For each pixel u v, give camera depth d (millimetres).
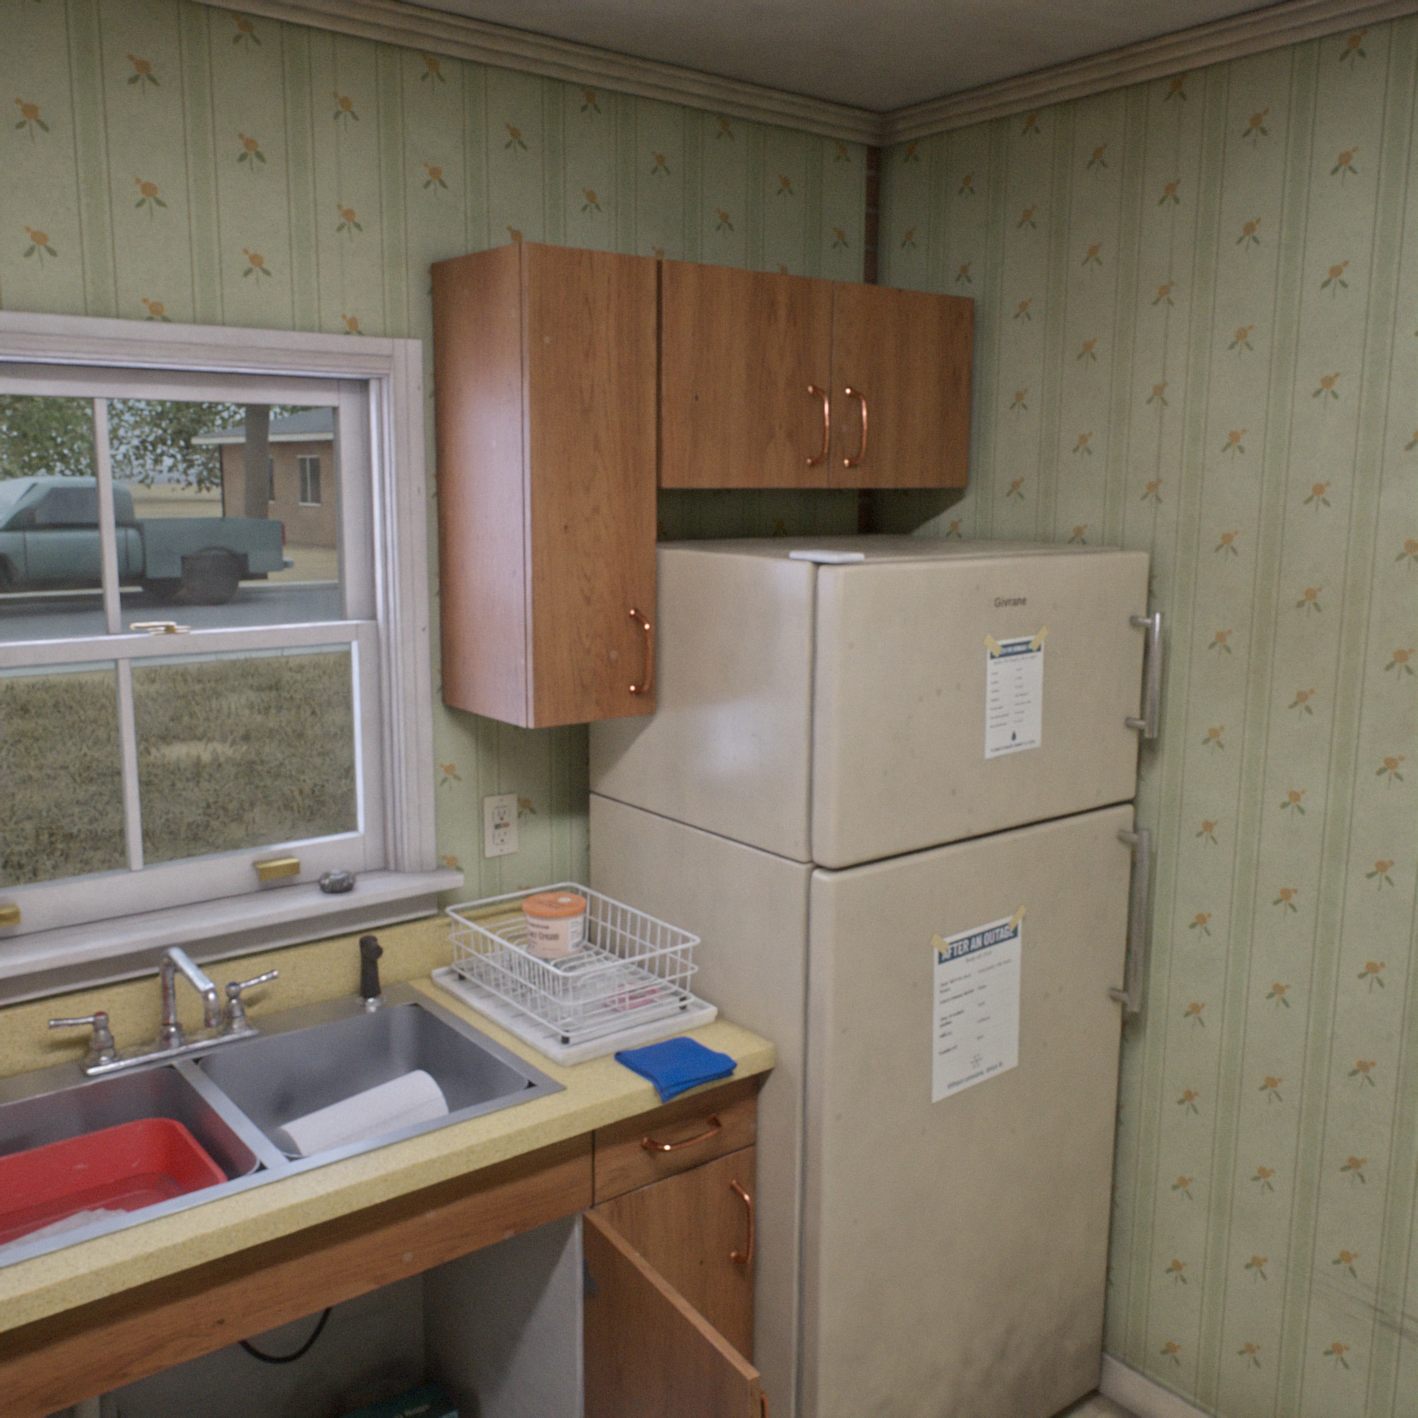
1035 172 2582
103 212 1978
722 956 2261
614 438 2199
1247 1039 2406
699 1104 2143
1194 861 2455
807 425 2449
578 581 2193
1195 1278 2538
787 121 2708
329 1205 1723
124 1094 2041
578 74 2408
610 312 2163
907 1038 2184
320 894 2290
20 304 1928
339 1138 1981
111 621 2141
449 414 2293
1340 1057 2273
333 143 2170
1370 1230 2261
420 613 2355
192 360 2072
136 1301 1626
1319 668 2237
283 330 2161
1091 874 2434
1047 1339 2546
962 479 2719
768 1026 2183
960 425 2695
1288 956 2329
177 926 2125
